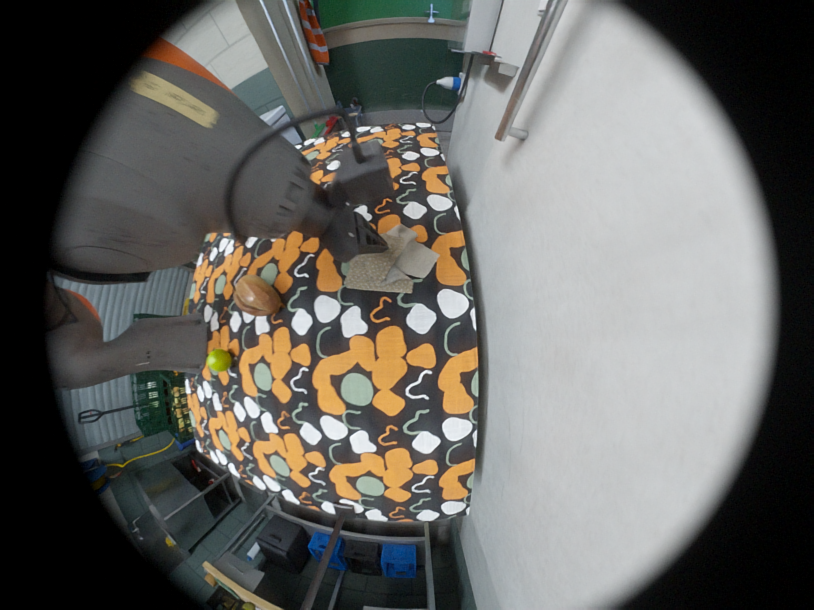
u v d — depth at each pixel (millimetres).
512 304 289
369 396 272
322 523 672
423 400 271
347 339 291
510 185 238
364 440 253
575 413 120
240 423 242
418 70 743
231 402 252
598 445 76
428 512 212
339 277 313
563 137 97
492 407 342
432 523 715
